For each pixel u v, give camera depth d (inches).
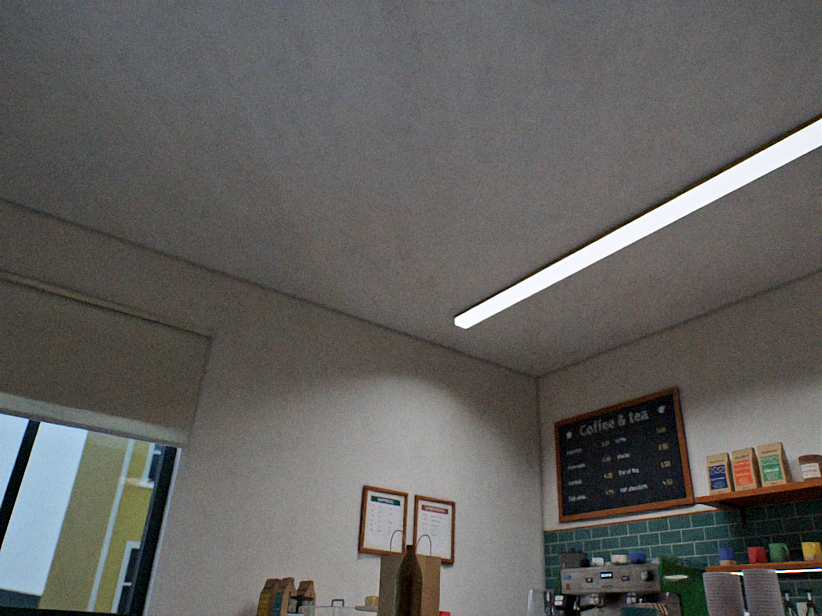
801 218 126.18
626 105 102.41
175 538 130.25
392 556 91.05
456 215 130.99
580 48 93.16
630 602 134.23
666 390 164.77
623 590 135.57
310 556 144.72
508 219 131.33
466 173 119.15
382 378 172.78
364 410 166.10
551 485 188.70
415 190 124.40
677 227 130.87
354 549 151.27
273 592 129.62
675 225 130.30
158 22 92.79
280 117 108.64
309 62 97.90
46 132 114.89
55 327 130.73
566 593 147.52
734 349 153.80
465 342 185.90
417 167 118.33
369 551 152.30
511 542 178.22
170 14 91.48
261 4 89.28
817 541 126.93
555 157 114.07
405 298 163.84
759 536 136.20
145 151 118.15
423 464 170.64
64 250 137.52
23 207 135.83
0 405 120.51
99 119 111.25
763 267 142.57
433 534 164.41
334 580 145.94
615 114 104.24
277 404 152.98
